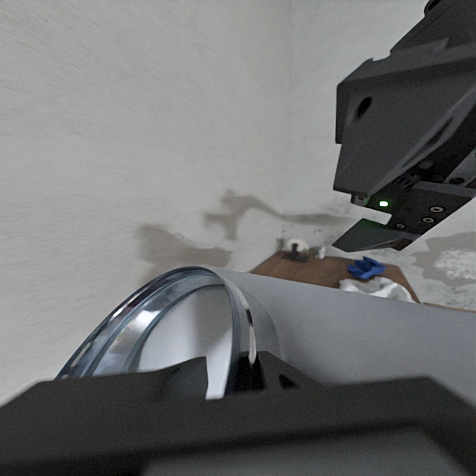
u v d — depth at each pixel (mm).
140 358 165
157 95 318
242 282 158
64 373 116
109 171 281
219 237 564
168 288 171
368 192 65
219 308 197
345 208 834
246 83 520
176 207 402
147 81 300
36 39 198
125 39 264
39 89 207
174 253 424
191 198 434
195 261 492
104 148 270
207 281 165
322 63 662
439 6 75
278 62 648
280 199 960
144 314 168
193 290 182
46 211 232
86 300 291
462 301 741
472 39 78
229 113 485
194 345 174
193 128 397
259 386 68
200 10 354
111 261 311
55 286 255
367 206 157
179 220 417
